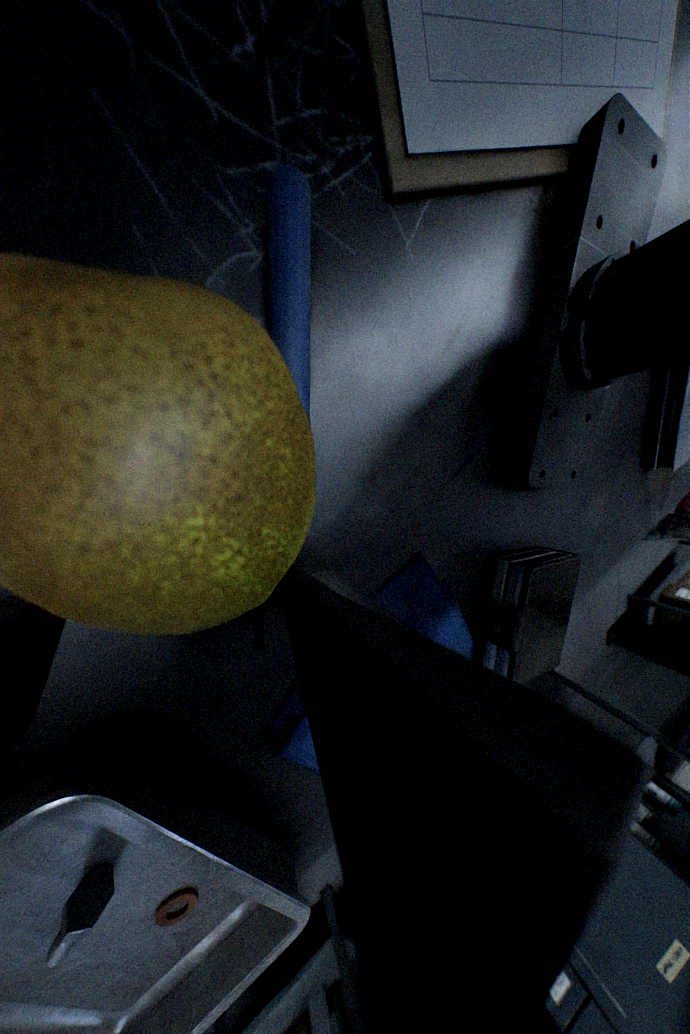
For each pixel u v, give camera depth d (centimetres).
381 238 10.3
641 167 12.6
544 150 11.6
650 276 10.4
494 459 15.7
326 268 9.8
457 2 8.9
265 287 9.2
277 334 8.4
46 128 6.6
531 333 14.5
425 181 10.0
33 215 6.8
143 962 13.9
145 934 13.5
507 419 15.4
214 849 11.0
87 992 12.9
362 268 10.2
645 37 12.1
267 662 12.9
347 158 9.2
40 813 7.7
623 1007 80.0
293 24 7.8
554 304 13.2
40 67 6.3
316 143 8.7
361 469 12.4
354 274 10.2
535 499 18.3
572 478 16.7
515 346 14.2
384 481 13.1
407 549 14.8
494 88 10.0
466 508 15.8
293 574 7.6
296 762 14.1
